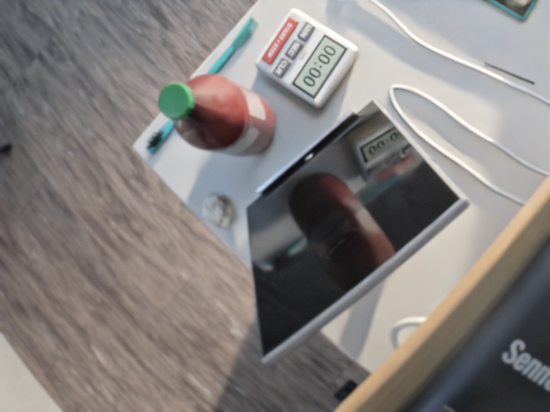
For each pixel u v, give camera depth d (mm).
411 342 150
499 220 534
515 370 126
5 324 1344
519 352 127
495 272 149
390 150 456
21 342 1327
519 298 133
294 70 572
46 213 1440
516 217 168
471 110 567
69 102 1531
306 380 1280
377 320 514
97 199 1446
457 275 522
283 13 609
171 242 1402
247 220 515
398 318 513
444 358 138
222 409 1262
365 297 521
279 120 577
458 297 149
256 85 589
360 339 509
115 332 1334
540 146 552
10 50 1592
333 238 398
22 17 1621
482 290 148
